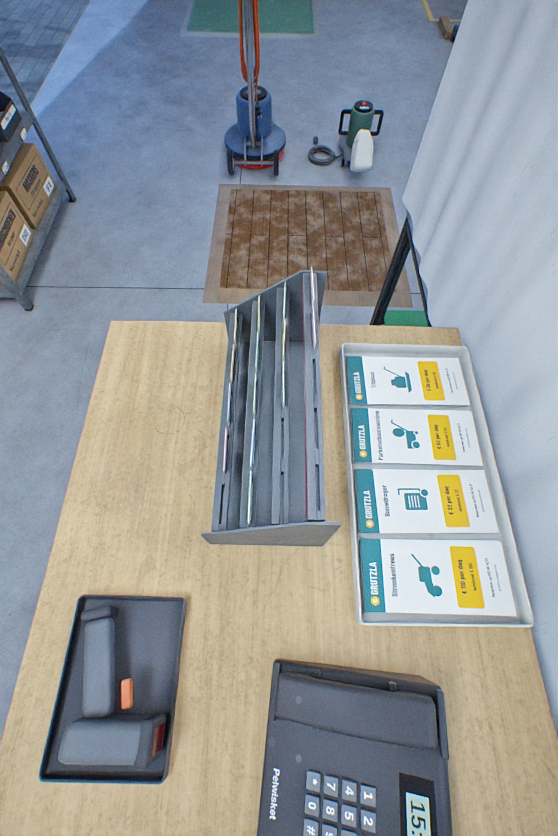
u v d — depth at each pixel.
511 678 0.484
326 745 0.421
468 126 0.829
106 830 0.418
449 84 0.915
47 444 1.642
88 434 0.629
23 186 1.950
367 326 0.734
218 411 0.650
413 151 2.628
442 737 0.389
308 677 0.433
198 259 2.143
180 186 2.434
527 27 0.626
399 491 0.580
